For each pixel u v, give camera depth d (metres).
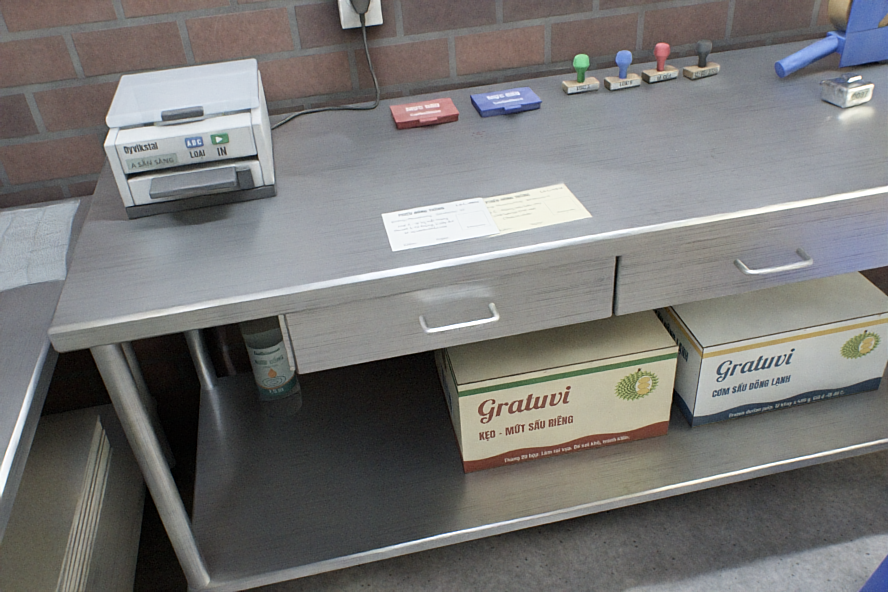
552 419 1.451
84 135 1.455
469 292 1.101
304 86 1.489
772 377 1.511
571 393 1.423
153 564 1.643
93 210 1.214
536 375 1.382
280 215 1.163
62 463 1.445
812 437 1.506
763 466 1.458
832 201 1.107
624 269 1.136
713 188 1.144
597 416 1.469
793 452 1.479
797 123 1.304
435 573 1.582
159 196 1.119
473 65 1.534
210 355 1.783
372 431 1.596
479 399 1.388
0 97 1.388
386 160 1.291
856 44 1.440
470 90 1.518
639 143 1.281
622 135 1.310
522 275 1.104
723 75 1.496
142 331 0.992
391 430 1.594
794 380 1.529
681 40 1.595
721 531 1.619
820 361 1.514
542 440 1.477
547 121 1.376
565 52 1.558
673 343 1.416
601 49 1.571
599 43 1.563
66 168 1.481
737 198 1.116
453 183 1.210
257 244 1.099
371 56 1.483
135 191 1.160
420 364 1.756
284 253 1.075
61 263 1.275
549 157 1.261
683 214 1.090
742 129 1.299
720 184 1.153
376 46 1.475
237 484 1.504
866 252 1.216
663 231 1.075
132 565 1.377
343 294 1.024
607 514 1.672
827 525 1.614
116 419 1.674
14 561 1.274
